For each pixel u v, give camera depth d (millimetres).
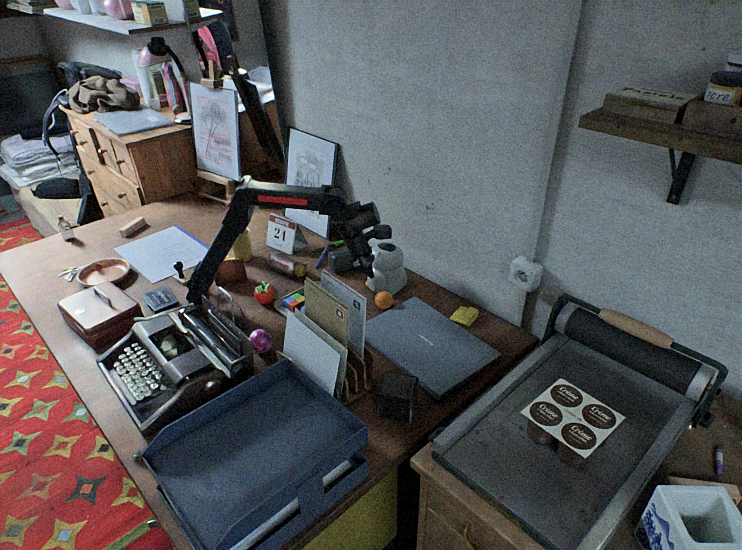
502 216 1319
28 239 3422
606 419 914
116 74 2710
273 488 908
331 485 1010
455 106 1283
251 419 1038
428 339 1353
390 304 1480
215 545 826
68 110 2397
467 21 1161
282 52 1709
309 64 1632
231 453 971
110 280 1649
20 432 2083
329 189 1315
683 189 974
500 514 865
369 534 1473
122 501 1817
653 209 1031
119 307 1423
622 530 837
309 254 1768
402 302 1527
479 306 1502
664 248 1047
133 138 2039
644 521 798
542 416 923
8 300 2848
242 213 1294
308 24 1557
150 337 1371
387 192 1613
